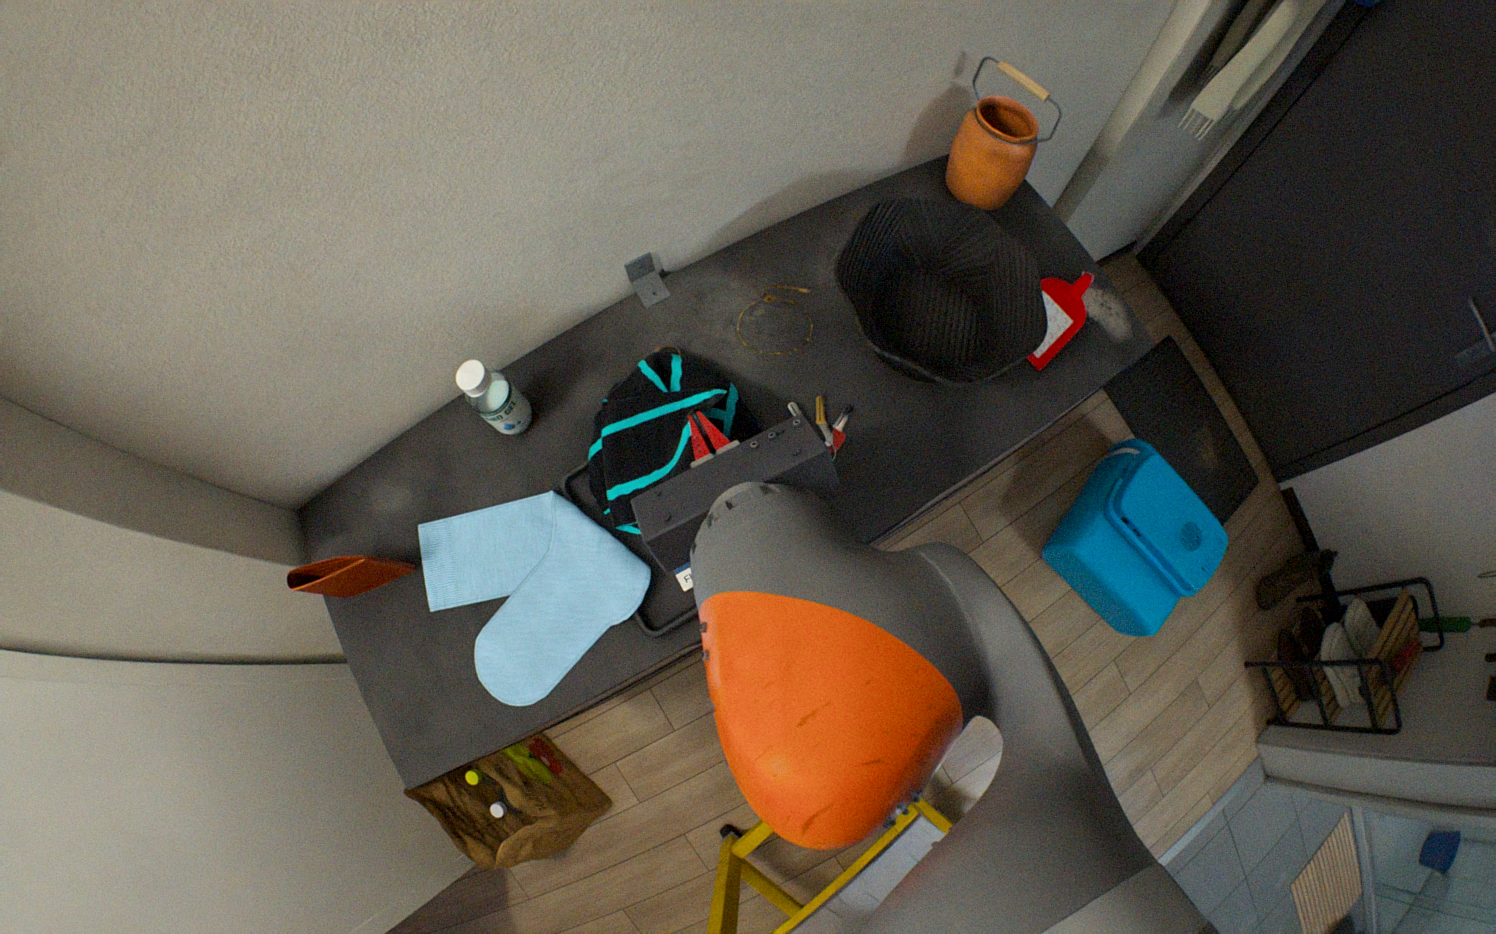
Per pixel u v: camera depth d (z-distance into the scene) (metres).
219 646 0.566
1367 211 0.834
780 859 1.361
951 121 0.635
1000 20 0.480
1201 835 1.323
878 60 0.482
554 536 0.549
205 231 0.256
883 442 0.588
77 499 0.248
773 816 0.246
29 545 0.210
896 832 0.680
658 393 0.554
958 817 1.381
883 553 0.316
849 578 0.284
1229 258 1.384
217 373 0.358
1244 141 1.092
